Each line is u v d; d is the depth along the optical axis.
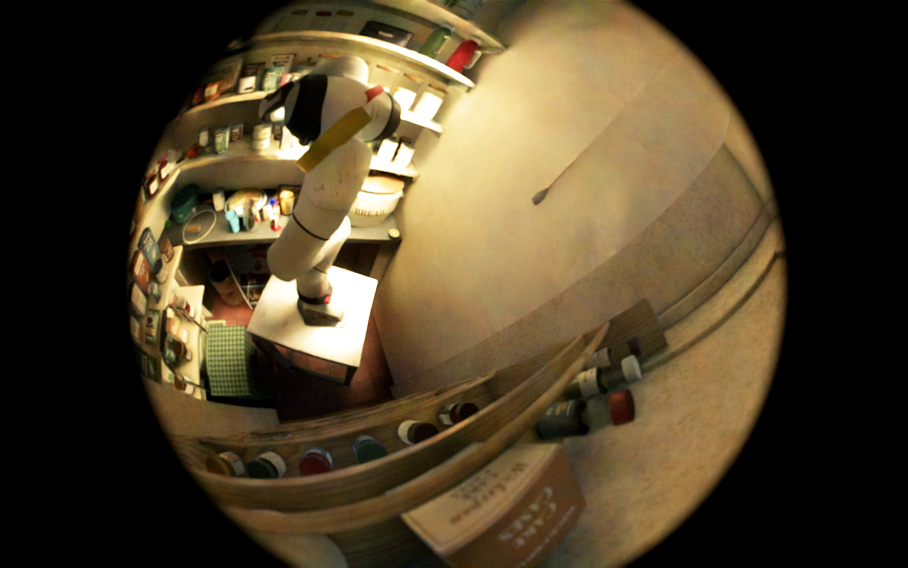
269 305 0.521
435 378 0.817
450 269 0.776
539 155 0.449
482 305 0.653
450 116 0.728
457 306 0.754
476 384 0.391
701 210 0.149
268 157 0.466
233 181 0.545
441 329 0.845
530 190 0.487
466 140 0.662
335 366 1.236
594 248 0.374
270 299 0.533
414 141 0.974
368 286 0.810
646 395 0.134
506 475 0.058
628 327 0.224
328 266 0.487
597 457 0.101
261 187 0.709
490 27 0.412
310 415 0.931
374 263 1.223
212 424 0.152
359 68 0.184
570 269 0.423
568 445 0.147
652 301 0.247
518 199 0.520
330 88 0.148
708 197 0.129
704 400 0.051
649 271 0.251
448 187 0.762
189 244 0.324
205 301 0.654
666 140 0.187
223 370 0.403
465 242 0.702
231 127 0.285
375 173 0.859
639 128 0.229
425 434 0.245
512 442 0.074
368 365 1.384
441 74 0.609
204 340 0.519
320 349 0.566
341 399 1.125
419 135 0.950
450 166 0.746
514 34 0.369
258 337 0.473
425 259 0.919
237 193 0.563
